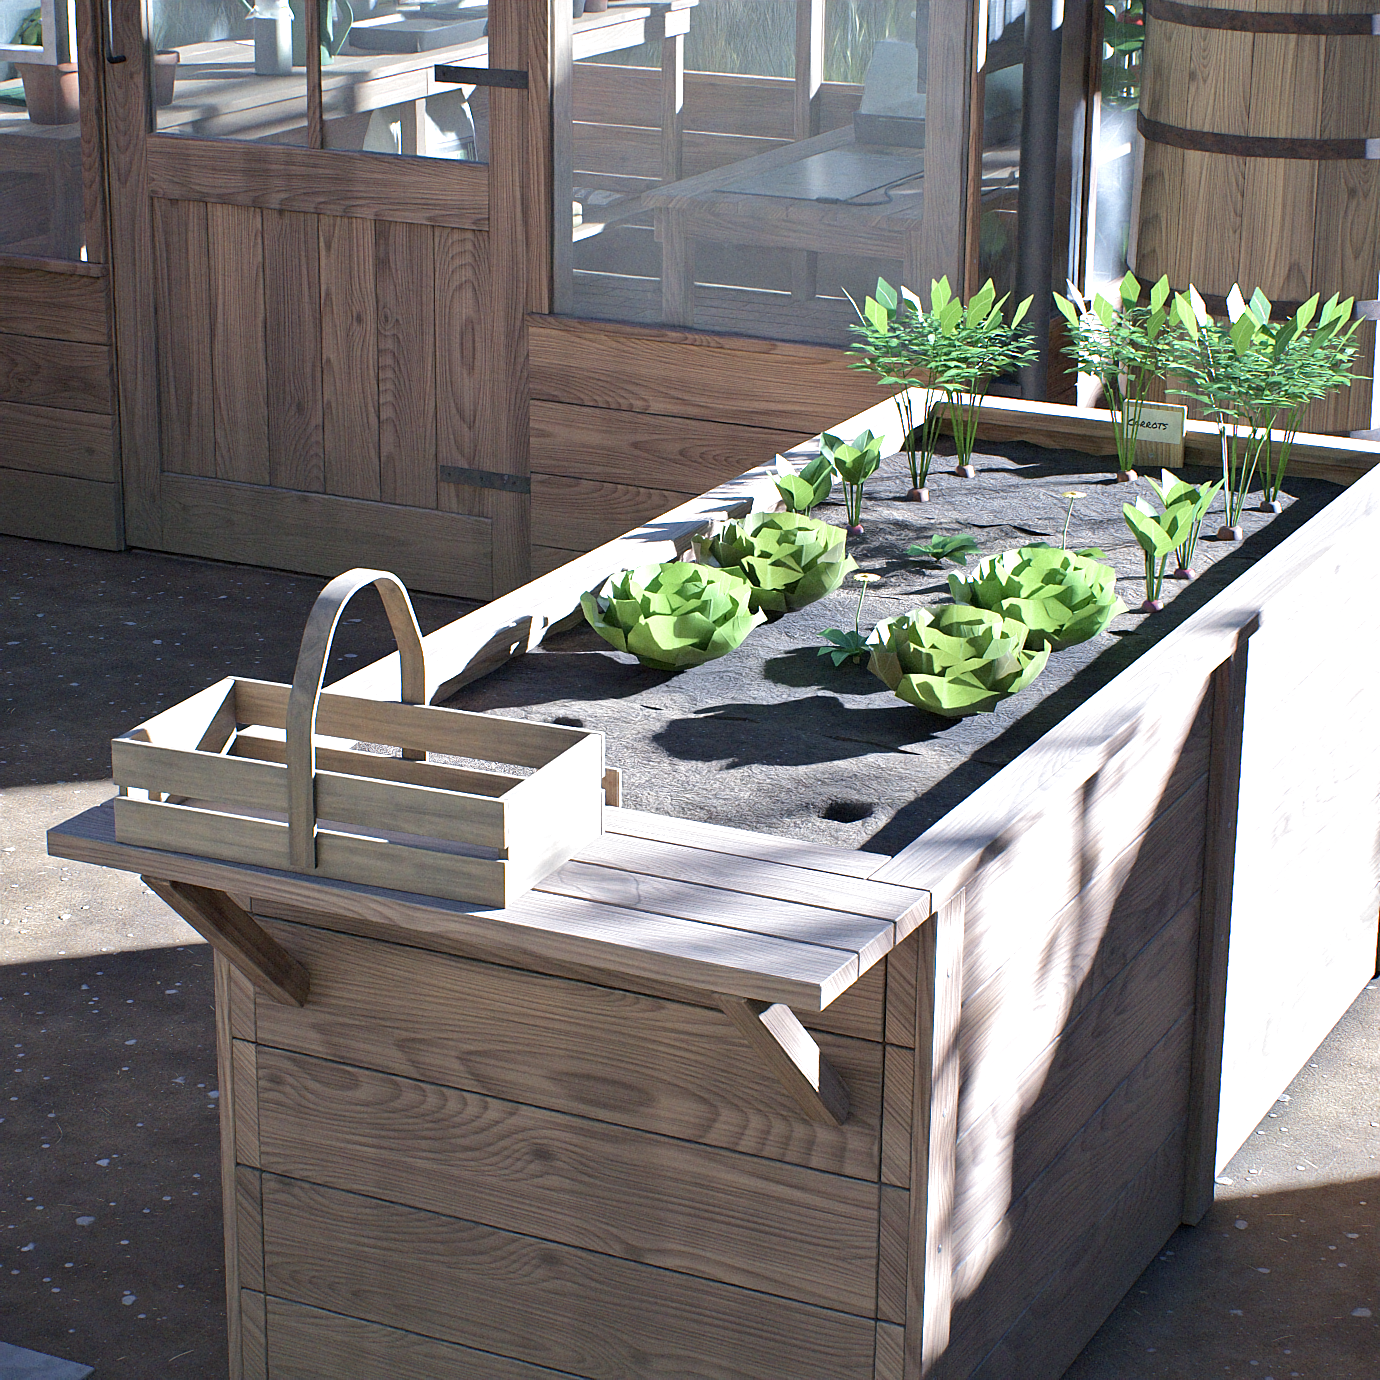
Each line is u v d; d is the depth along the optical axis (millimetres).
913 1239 3138
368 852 2994
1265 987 4190
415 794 2956
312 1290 3485
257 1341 3539
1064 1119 3523
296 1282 3491
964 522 4389
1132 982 3672
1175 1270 3898
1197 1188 3974
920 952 3049
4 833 5224
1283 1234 3985
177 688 5917
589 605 3720
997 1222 3380
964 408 4805
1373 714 4492
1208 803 3830
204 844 3063
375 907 2984
